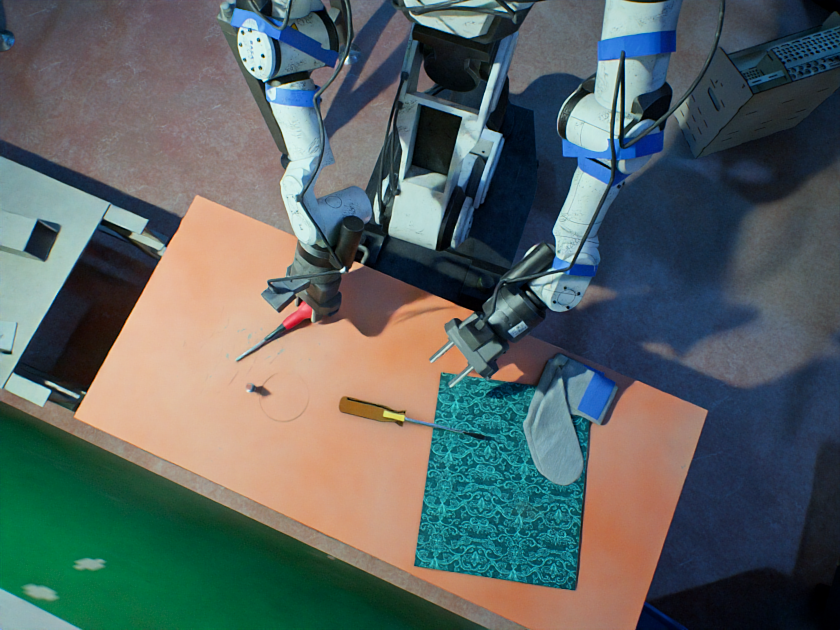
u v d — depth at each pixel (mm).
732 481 1729
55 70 2004
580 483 1142
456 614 1644
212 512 1567
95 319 1825
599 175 894
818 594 1619
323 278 1063
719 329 1823
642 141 831
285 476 1147
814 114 1976
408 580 1671
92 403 1176
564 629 1092
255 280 1229
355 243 982
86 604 786
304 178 933
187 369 1190
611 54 786
